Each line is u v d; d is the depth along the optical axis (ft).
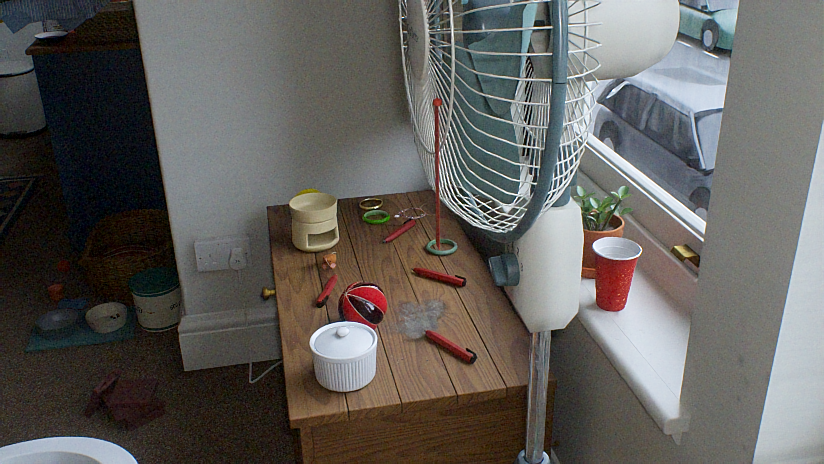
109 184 9.586
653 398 3.749
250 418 6.865
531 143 2.683
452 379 4.576
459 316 5.191
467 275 5.685
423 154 2.710
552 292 2.812
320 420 4.325
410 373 4.634
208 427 6.768
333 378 4.425
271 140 6.825
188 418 6.881
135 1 6.147
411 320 5.150
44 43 8.976
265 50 6.502
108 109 9.221
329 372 4.413
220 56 6.447
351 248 6.109
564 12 1.846
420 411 4.479
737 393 3.236
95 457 4.568
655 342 4.165
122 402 6.737
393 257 5.958
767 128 2.864
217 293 7.319
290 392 4.492
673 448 3.831
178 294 8.144
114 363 7.647
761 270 2.989
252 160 6.864
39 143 13.573
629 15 2.379
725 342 3.284
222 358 7.530
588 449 4.935
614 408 4.474
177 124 6.603
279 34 6.472
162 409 6.911
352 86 6.777
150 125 9.396
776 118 2.808
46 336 7.978
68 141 9.277
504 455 4.747
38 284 9.090
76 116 9.179
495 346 4.869
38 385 7.351
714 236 3.280
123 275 8.786
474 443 4.660
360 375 4.443
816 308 2.909
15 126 13.712
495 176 2.636
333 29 6.545
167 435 6.684
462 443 4.641
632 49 2.428
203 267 7.056
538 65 2.591
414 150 7.137
